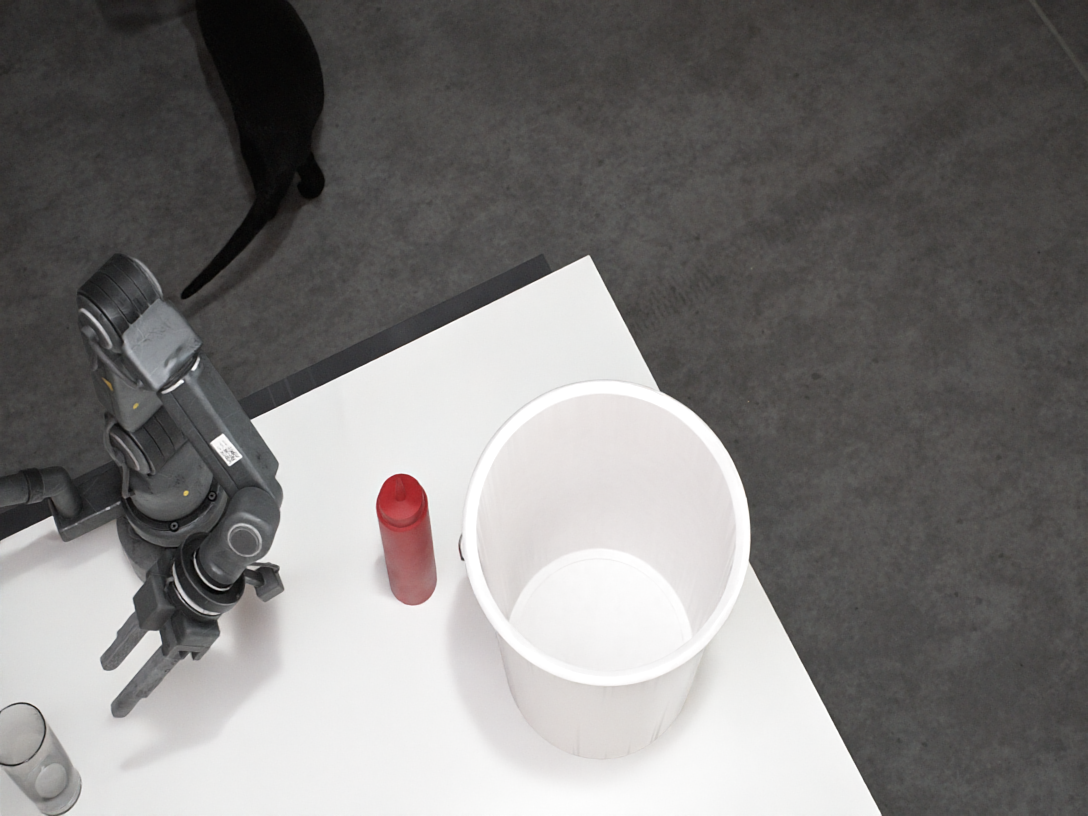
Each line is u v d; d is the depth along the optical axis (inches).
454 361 72.92
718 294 112.10
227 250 106.98
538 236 114.17
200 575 55.72
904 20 122.59
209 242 113.85
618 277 112.69
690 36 121.97
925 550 103.74
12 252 113.40
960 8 123.16
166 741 65.26
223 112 118.76
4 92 119.37
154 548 66.86
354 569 68.50
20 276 112.55
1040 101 119.50
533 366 72.81
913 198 115.58
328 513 69.63
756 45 121.60
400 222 114.65
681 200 115.52
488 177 116.36
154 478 62.70
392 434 71.30
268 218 106.64
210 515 65.22
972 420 107.83
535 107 119.08
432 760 64.91
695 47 121.52
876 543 103.95
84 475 70.54
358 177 116.32
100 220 114.60
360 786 64.45
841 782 64.57
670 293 112.13
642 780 64.57
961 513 104.88
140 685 58.11
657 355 109.97
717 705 65.93
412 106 119.09
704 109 119.02
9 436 107.18
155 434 60.87
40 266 112.91
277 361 109.70
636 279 112.63
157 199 115.40
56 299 111.76
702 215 114.96
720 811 64.04
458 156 117.15
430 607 67.75
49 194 115.53
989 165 116.86
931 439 107.21
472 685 66.27
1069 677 100.11
